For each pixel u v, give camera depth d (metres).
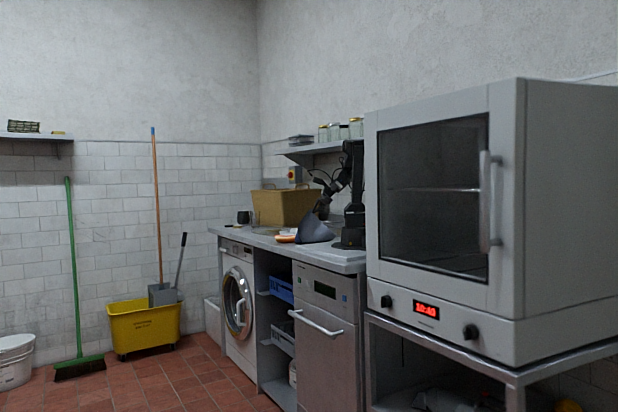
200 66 3.459
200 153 3.489
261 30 3.592
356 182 1.811
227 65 3.566
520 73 1.661
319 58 2.858
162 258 3.389
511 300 1.071
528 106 1.052
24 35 2.910
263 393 2.531
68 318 3.103
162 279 3.216
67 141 3.003
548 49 1.569
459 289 1.206
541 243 1.106
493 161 1.052
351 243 1.819
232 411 2.352
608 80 1.415
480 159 1.050
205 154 3.510
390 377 1.682
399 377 1.705
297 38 3.091
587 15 1.464
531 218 1.081
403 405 1.583
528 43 1.629
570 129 1.137
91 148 3.112
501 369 1.104
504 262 1.080
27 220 2.955
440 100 1.221
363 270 1.593
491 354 1.133
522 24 1.646
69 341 3.115
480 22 1.797
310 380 1.920
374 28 2.366
